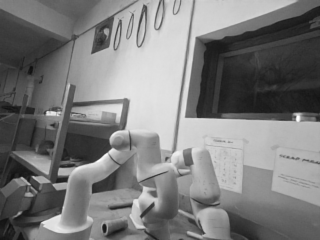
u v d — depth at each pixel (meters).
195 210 0.666
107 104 1.865
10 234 1.830
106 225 0.744
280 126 0.854
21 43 4.008
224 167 0.984
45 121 2.973
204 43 1.341
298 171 0.787
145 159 0.608
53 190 0.841
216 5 1.206
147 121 1.436
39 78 3.475
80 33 2.654
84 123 2.111
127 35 1.840
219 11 1.182
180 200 1.084
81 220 0.656
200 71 1.321
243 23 1.083
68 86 1.309
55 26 2.711
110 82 1.901
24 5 2.501
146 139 0.618
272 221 0.820
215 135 1.048
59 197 0.866
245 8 1.072
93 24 2.415
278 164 0.833
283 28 1.079
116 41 1.961
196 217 0.654
